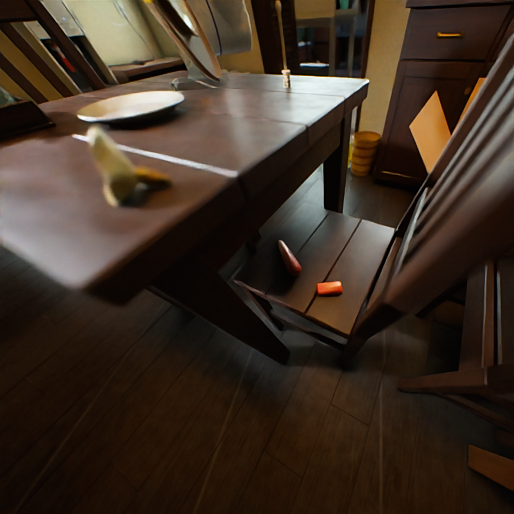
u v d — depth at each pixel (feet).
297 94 1.285
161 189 0.633
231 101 1.244
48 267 0.447
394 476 1.931
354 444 2.083
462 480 1.897
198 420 2.259
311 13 5.103
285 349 2.380
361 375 2.474
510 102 0.566
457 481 1.895
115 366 2.649
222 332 2.875
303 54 12.420
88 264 0.448
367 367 2.526
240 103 1.208
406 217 1.612
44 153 0.851
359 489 1.888
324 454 2.046
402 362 2.542
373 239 1.809
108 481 1.987
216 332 2.879
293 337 2.792
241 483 1.943
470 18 2.569
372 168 5.604
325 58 14.676
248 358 2.644
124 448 2.136
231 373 2.542
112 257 0.458
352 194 4.865
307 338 2.776
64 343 2.868
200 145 0.838
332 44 5.391
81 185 0.669
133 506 1.878
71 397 2.448
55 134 0.995
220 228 0.823
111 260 0.453
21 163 0.797
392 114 3.710
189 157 0.770
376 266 1.620
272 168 0.828
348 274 1.582
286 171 1.107
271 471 1.985
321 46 14.101
